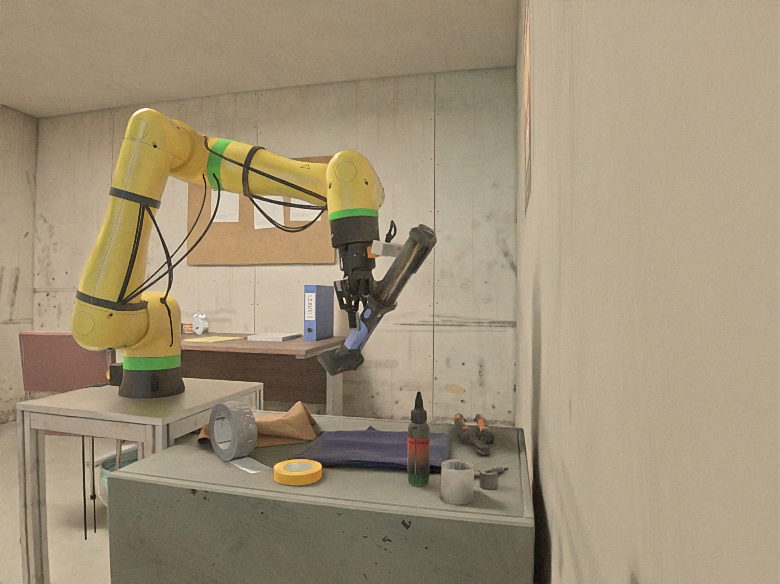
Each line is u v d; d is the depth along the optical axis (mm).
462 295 3041
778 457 99
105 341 1003
